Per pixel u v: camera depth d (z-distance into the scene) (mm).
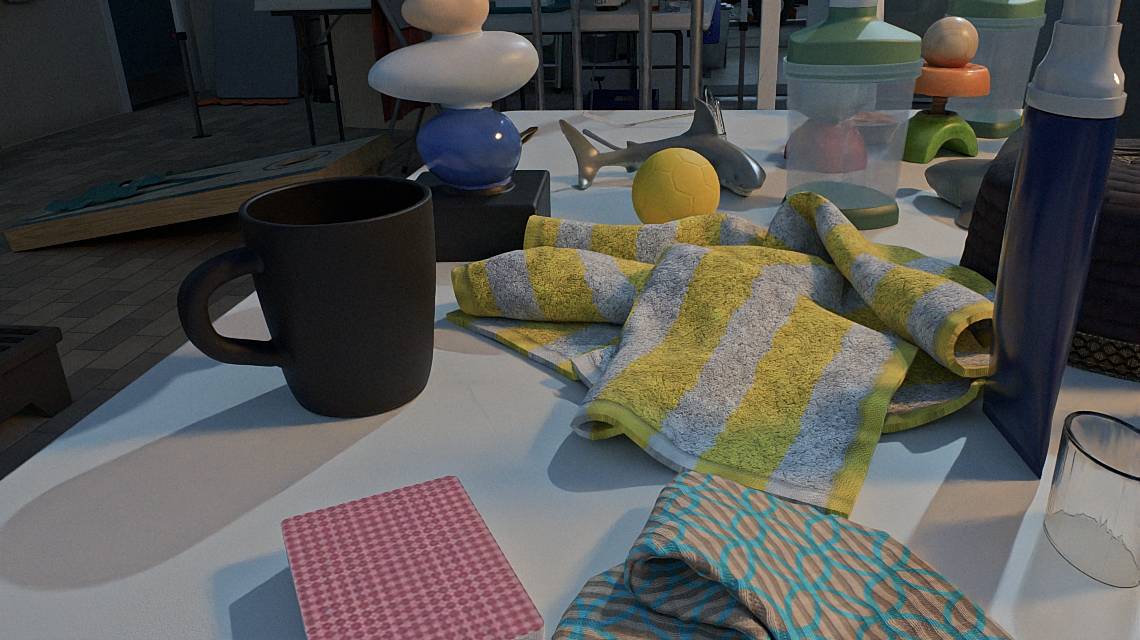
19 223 3102
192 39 6426
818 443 360
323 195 430
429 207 392
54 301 2623
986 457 357
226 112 5632
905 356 399
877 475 348
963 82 773
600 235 547
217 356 371
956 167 667
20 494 355
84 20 5344
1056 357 327
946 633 262
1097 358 418
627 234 543
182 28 4693
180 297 360
